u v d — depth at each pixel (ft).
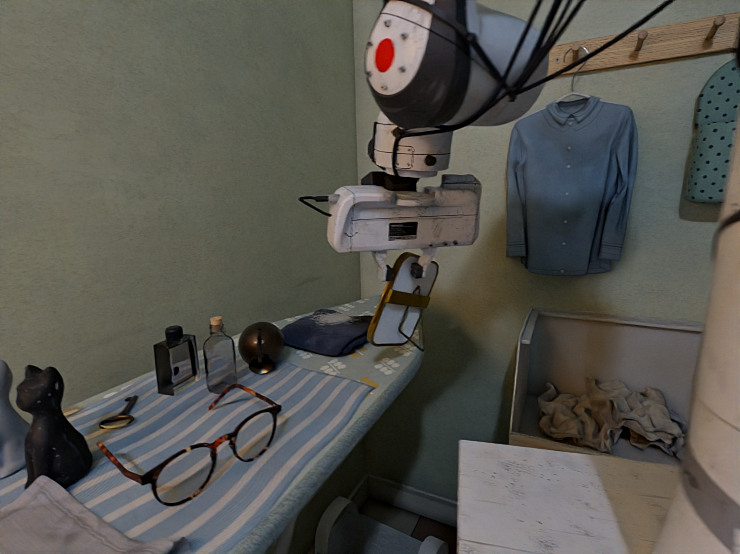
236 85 2.737
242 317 2.933
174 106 2.332
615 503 1.057
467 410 4.295
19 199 1.718
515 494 1.092
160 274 2.321
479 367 4.144
